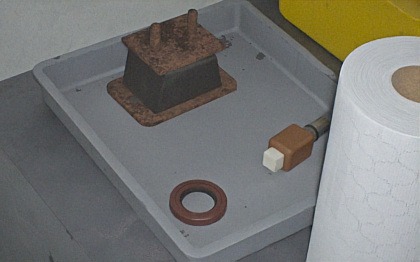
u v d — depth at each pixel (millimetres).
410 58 654
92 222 835
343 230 676
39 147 905
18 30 975
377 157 616
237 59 1020
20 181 904
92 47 964
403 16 908
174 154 902
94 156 884
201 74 942
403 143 598
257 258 813
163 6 1082
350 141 629
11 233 1002
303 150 887
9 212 978
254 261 810
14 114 940
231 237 776
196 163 894
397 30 925
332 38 1023
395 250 662
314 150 916
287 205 858
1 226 1026
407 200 629
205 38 944
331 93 952
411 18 877
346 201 659
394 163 611
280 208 854
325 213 691
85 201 854
